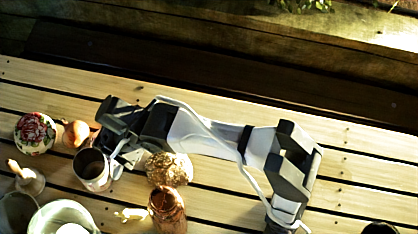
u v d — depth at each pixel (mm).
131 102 1272
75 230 1003
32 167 1188
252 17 1495
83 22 1762
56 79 1301
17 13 1799
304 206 1146
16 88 1289
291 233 1045
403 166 1197
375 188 1186
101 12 1678
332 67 1674
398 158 1207
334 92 1622
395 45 1457
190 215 1148
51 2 1681
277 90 1624
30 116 1188
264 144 744
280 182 744
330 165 1200
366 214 1147
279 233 1102
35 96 1279
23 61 1326
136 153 995
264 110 1263
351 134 1235
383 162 1202
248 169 1196
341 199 1163
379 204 1157
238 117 1255
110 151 976
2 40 2032
